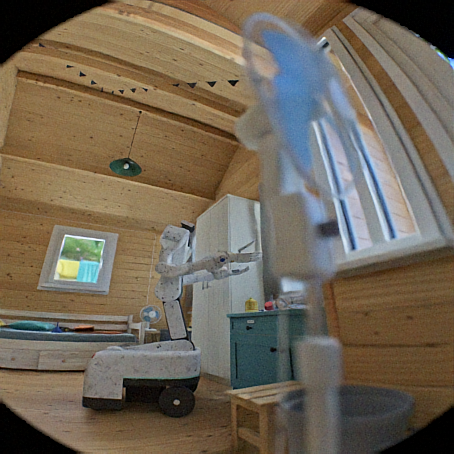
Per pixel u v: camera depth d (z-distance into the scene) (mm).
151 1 1044
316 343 292
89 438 844
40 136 2776
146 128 3097
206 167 3658
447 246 500
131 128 3045
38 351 2140
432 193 623
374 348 675
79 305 3113
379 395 564
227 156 3644
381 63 819
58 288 3049
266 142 469
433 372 529
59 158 2948
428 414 492
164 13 1096
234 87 1898
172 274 1543
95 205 3529
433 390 512
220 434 982
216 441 909
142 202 3712
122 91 2502
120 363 1264
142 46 1501
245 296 2127
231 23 1408
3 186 2976
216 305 2198
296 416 438
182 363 1298
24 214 3194
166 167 3489
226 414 1245
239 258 1572
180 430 1020
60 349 2244
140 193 3617
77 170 3034
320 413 263
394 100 776
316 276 328
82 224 3531
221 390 1757
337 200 889
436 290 580
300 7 1170
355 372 700
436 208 608
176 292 1598
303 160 397
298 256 331
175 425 1079
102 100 2659
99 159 3162
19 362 2021
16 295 2804
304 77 448
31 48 1518
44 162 2840
